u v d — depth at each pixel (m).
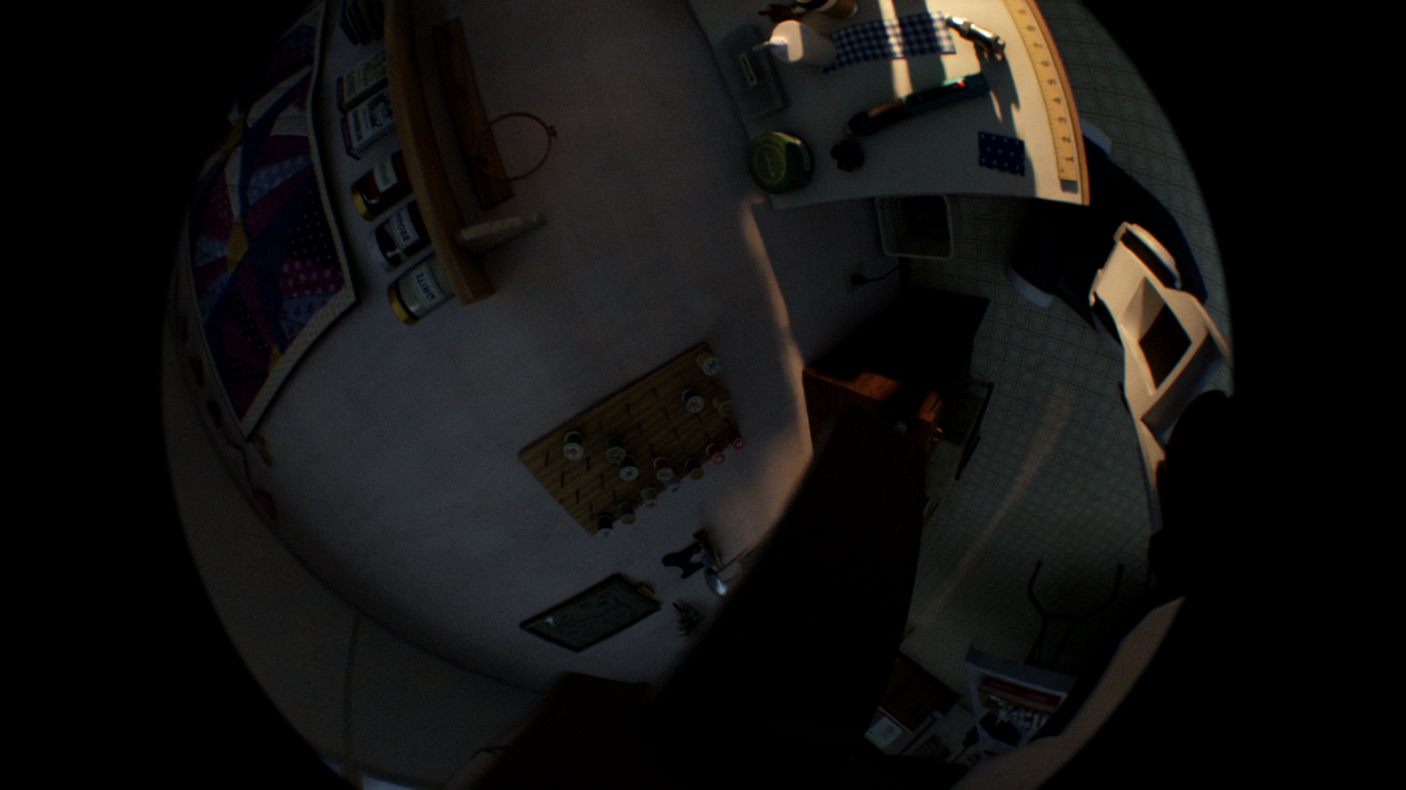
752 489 0.900
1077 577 0.442
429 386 0.403
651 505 0.641
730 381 0.729
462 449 0.460
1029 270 0.470
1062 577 0.544
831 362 0.821
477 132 0.307
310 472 0.258
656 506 0.645
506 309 0.447
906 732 1.589
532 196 0.409
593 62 0.354
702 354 0.635
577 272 0.491
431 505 0.440
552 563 0.622
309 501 0.252
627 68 0.388
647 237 0.533
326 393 0.278
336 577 0.283
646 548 0.758
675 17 0.366
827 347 0.886
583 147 0.419
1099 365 0.393
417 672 0.339
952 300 0.851
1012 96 0.115
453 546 0.479
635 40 0.364
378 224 0.276
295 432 0.230
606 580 0.714
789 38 0.244
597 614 0.736
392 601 0.389
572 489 0.583
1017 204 0.494
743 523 0.938
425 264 0.267
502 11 0.205
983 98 0.153
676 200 0.536
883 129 0.312
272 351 0.168
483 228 0.295
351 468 0.326
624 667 0.935
